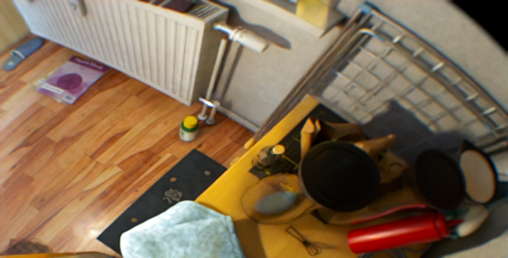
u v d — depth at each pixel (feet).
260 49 2.340
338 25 1.848
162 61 3.327
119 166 4.634
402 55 1.626
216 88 4.105
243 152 4.636
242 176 1.979
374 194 1.013
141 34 2.950
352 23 1.736
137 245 1.828
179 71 3.363
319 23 1.676
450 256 1.733
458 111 1.816
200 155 4.620
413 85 1.944
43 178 4.632
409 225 1.561
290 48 2.491
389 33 1.600
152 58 3.399
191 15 2.238
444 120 2.028
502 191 1.322
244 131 4.649
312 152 1.019
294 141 1.979
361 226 1.964
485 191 1.099
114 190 4.620
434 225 1.443
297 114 1.995
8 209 4.616
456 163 1.012
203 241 1.863
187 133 4.264
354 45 1.964
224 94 4.146
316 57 2.405
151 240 1.843
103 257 4.097
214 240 1.879
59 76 4.661
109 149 4.645
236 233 1.939
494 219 1.513
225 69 3.510
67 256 2.800
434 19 1.192
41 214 4.611
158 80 3.915
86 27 3.310
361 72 2.133
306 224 1.966
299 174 1.037
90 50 3.986
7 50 4.736
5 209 4.617
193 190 4.600
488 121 1.639
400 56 1.751
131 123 4.660
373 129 2.871
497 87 1.301
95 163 4.637
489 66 1.203
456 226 1.429
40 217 4.610
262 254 1.960
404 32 1.442
